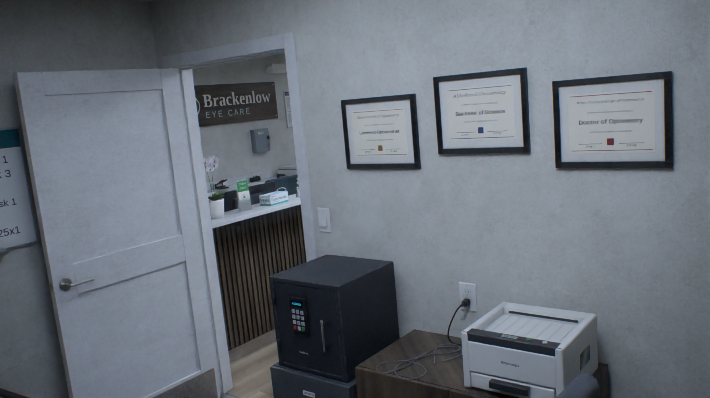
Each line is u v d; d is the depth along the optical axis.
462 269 2.672
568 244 2.365
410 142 2.702
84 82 3.146
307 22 2.946
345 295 2.557
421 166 2.704
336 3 2.822
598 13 2.148
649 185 2.149
